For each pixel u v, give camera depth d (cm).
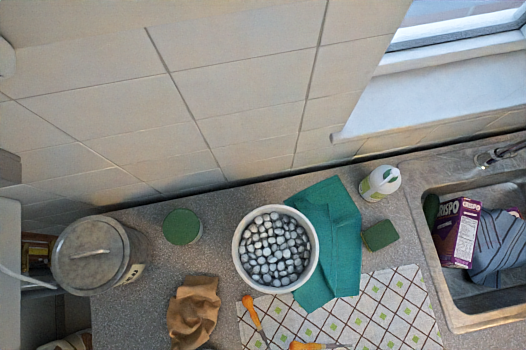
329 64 49.7
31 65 37.2
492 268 105.8
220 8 34.8
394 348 90.6
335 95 60.2
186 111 54.7
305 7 37.2
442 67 84.0
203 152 74.5
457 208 103.5
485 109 80.8
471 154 105.8
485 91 82.1
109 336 91.3
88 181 77.4
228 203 101.6
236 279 95.5
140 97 47.9
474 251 107.3
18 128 49.3
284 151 85.5
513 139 107.4
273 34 40.5
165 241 98.4
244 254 83.4
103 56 38.2
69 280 76.1
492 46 80.5
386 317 92.7
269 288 79.4
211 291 90.5
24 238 85.7
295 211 80.9
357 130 79.2
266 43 41.9
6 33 32.3
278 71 48.7
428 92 82.0
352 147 94.6
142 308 93.3
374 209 101.1
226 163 85.3
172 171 82.8
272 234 84.7
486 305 98.2
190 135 64.2
